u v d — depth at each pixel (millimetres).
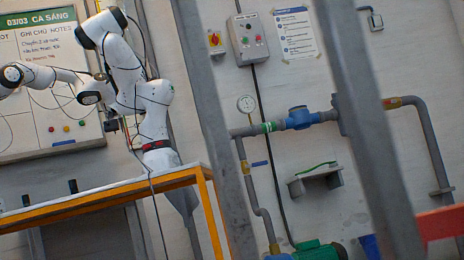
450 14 5024
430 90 4876
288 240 4443
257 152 4502
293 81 4650
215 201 4379
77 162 4227
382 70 4818
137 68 3380
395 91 4812
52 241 4111
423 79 4879
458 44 4994
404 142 4757
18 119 4179
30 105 4210
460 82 4942
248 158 4480
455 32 5006
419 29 4944
